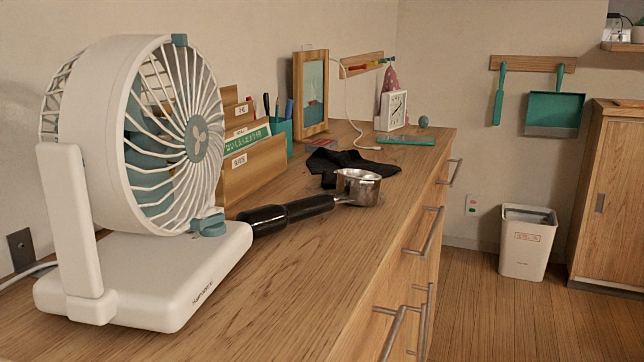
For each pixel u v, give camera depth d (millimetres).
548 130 2139
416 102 2383
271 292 536
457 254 2445
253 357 431
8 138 550
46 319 484
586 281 2069
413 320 1079
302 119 1203
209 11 879
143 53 417
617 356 1696
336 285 551
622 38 3745
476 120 2300
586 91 2086
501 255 2208
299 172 971
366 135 1300
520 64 2138
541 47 2100
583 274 2069
